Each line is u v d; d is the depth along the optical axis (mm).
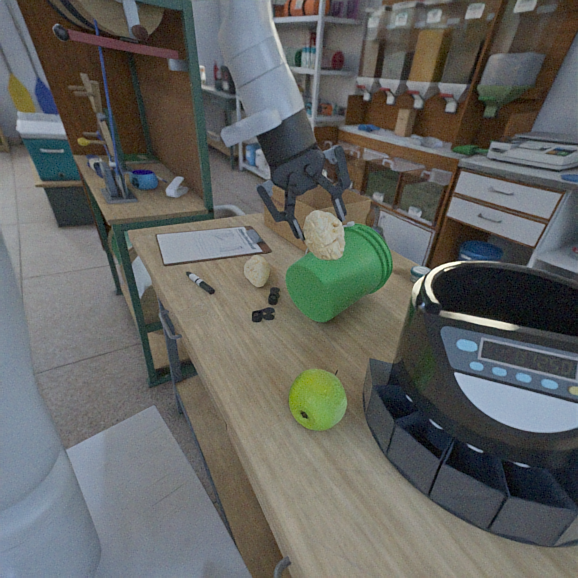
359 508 483
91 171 1743
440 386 464
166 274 958
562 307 550
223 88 4918
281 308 854
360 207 1110
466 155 2482
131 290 1455
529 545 472
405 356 524
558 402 430
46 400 1664
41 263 2656
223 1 5485
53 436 396
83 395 1689
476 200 2403
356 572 430
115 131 1695
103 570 565
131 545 588
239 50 427
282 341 751
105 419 1586
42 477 404
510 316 606
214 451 1256
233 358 701
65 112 1858
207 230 1210
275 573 508
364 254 776
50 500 447
